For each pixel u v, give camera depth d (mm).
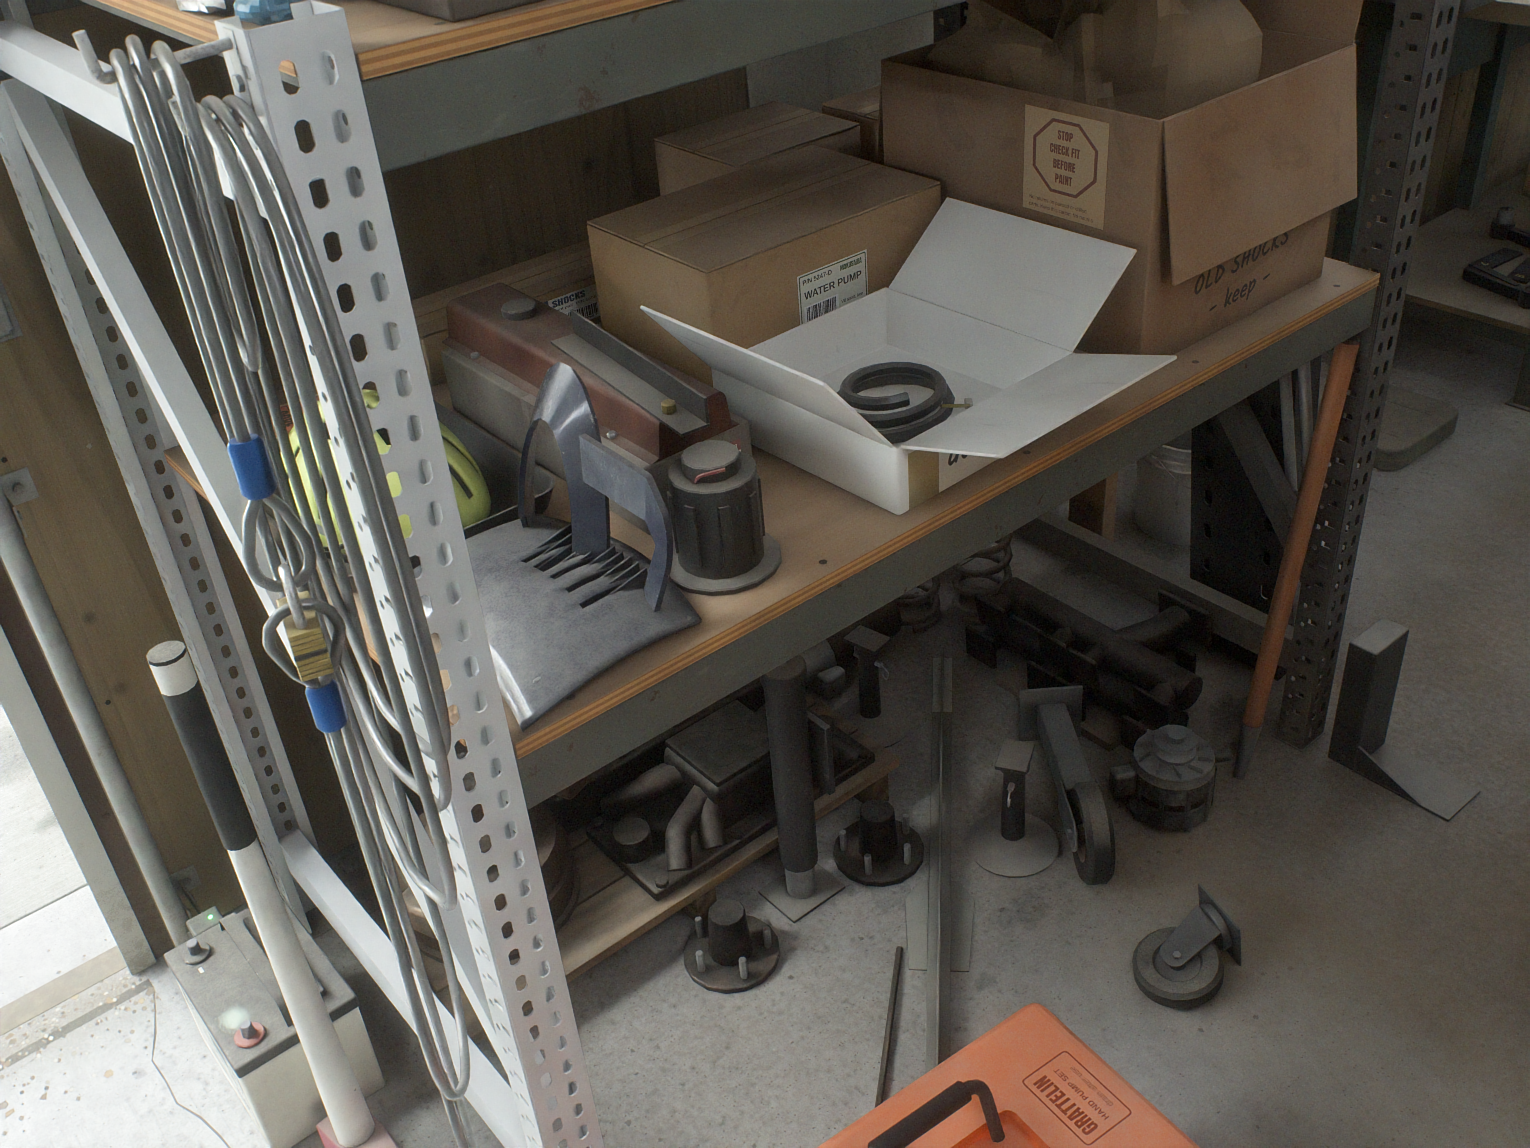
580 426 1399
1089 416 1706
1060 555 2774
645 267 1805
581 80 1064
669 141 2120
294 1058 1903
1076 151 1724
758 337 1800
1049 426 1438
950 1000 2090
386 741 1352
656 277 1794
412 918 1983
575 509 1434
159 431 1856
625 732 1372
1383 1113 1887
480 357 1764
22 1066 2115
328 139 950
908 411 1656
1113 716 2557
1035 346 1700
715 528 1427
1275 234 1801
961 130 1857
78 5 1567
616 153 2234
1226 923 2085
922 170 1944
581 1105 1549
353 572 962
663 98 2250
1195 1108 1913
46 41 1429
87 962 2275
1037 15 1827
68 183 1548
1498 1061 1939
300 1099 1939
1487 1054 1949
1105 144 1686
